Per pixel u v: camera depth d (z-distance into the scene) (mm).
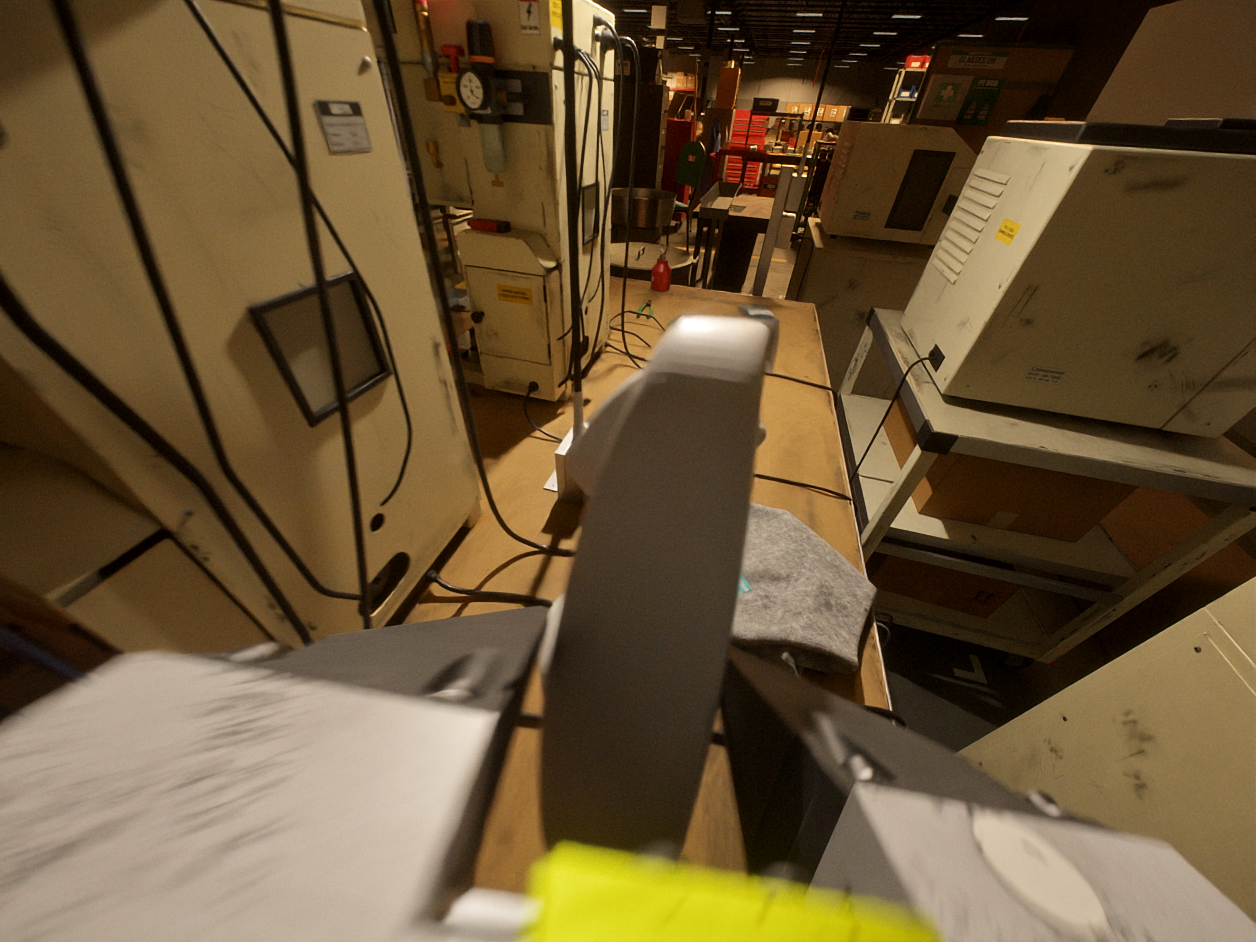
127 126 225
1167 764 585
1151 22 1464
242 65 266
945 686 1283
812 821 60
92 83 191
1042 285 796
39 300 209
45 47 195
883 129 1613
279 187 301
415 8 576
